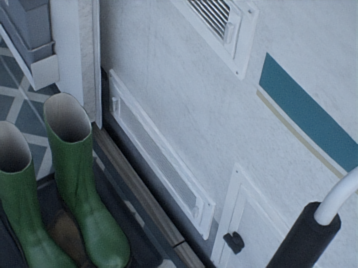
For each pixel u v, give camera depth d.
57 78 1.986
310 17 1.029
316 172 1.207
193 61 1.420
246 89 1.288
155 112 1.715
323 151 1.159
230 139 1.434
